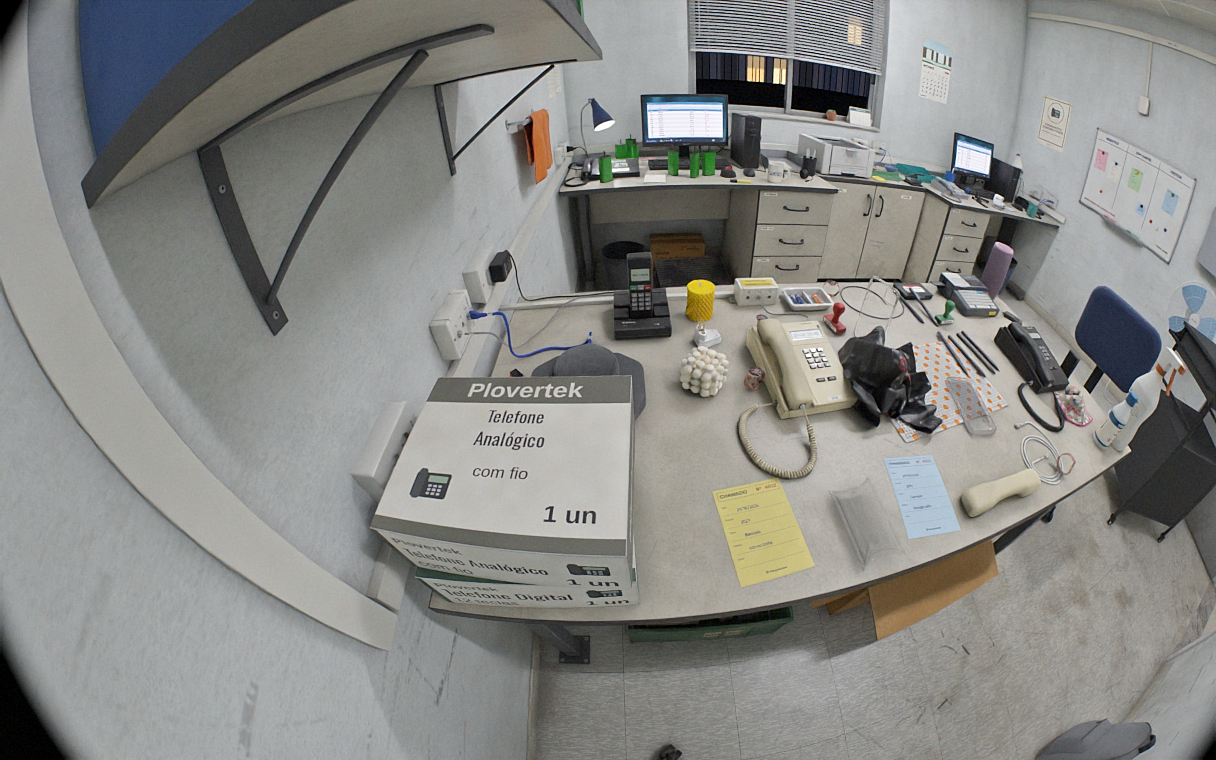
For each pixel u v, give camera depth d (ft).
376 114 0.578
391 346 1.536
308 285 1.011
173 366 0.484
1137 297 3.567
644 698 2.595
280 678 0.540
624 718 2.446
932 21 5.169
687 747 2.193
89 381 0.224
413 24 0.370
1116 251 4.027
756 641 2.942
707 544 1.543
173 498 0.400
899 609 2.317
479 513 1.043
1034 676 1.671
